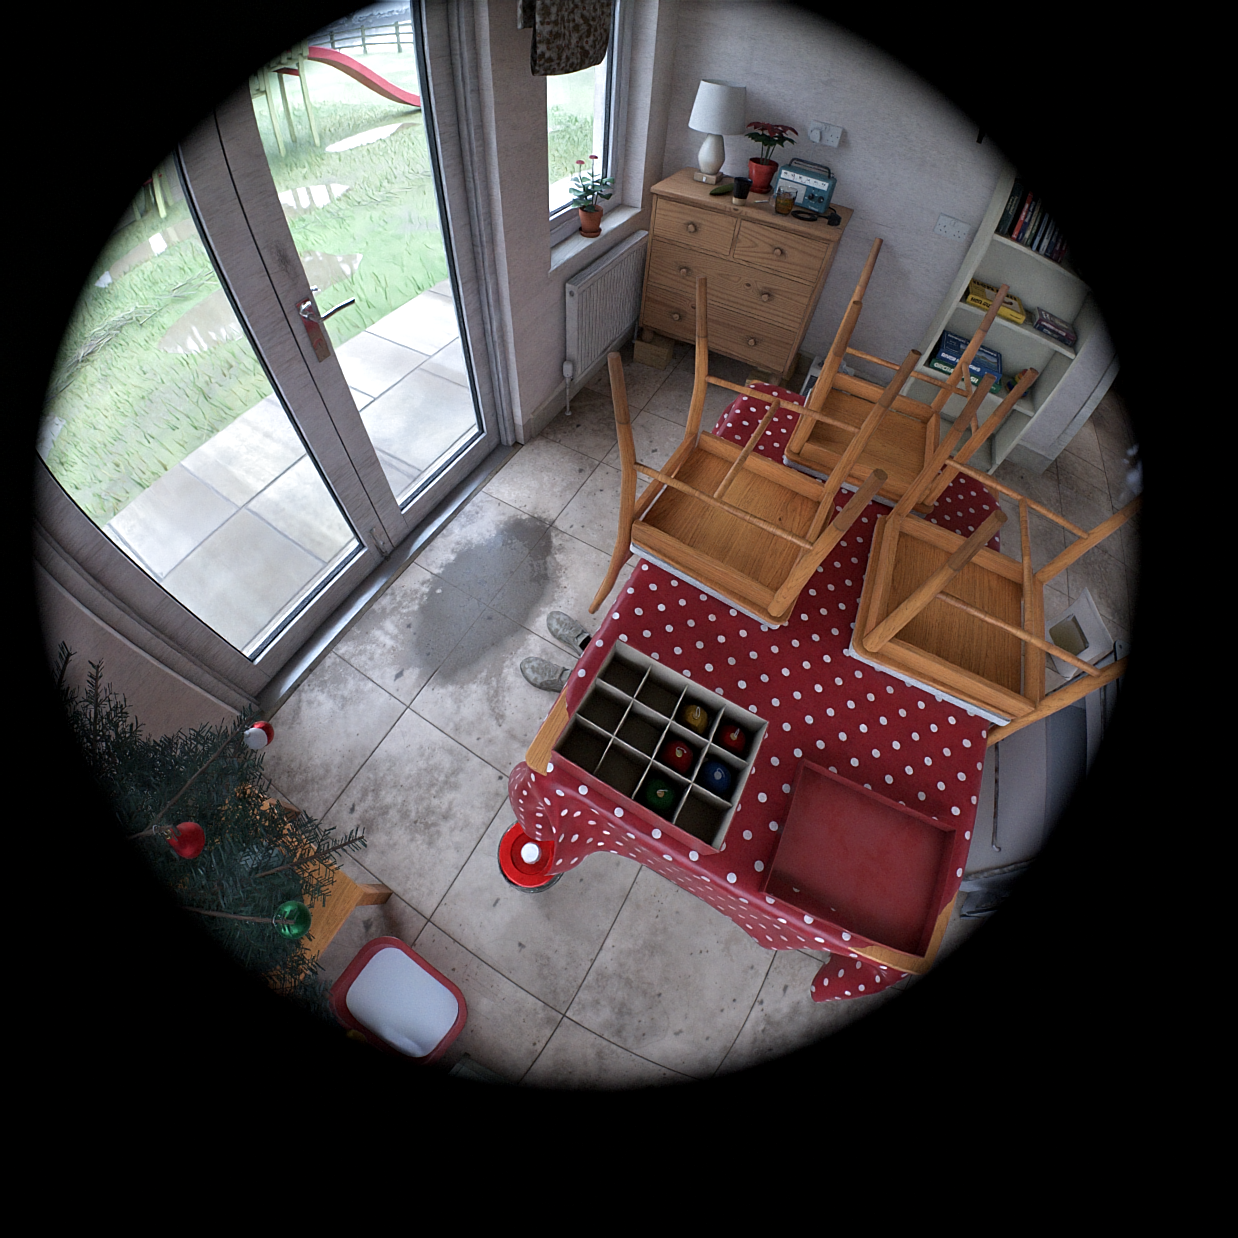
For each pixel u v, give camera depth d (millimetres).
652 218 2197
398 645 1749
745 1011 1119
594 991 1158
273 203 997
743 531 1108
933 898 694
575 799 813
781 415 1424
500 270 1726
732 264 2161
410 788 1463
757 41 1787
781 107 1948
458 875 1325
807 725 888
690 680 834
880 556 1065
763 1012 1114
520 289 1832
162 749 744
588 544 2045
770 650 979
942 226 1911
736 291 2241
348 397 1459
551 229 2041
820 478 1265
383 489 1779
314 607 1700
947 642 947
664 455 2375
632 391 2670
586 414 2544
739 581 977
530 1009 1125
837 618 1026
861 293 1252
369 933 1214
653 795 759
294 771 1469
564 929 1251
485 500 2172
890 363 1165
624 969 1192
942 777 824
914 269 2130
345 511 1666
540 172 1619
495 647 1757
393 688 1654
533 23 1068
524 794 925
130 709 1057
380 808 1422
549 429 2466
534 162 1568
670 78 2058
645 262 2533
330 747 1523
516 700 1644
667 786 771
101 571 973
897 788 816
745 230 2025
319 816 1394
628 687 923
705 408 2600
